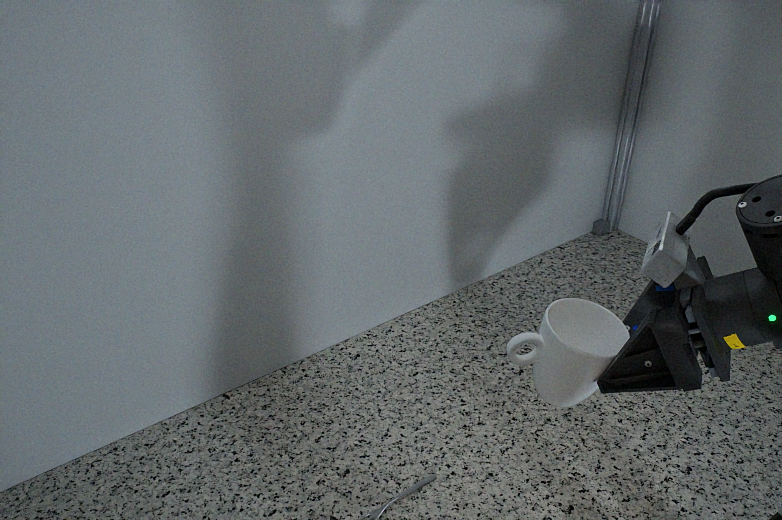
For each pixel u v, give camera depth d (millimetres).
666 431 1125
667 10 1404
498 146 1344
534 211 1499
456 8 1142
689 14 1370
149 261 1006
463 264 1432
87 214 923
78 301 968
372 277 1291
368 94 1111
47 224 898
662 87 1466
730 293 587
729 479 1044
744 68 1318
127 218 959
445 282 1422
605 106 1491
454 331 1342
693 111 1427
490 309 1402
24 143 841
